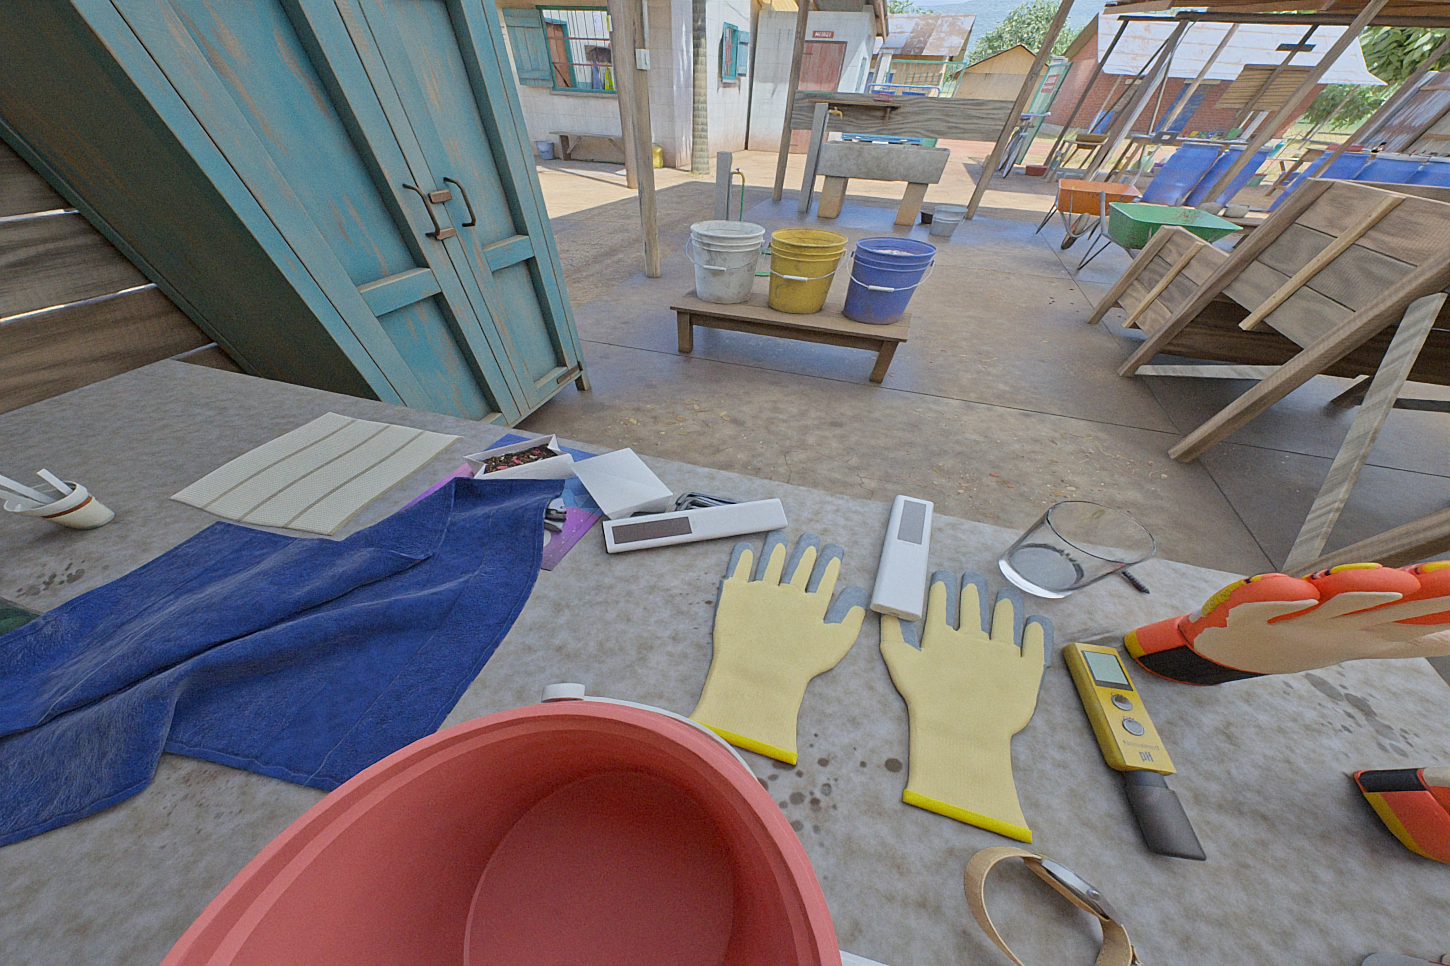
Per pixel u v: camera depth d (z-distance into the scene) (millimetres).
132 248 926
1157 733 318
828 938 125
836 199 4806
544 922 248
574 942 242
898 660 365
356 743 310
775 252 1940
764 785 303
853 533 480
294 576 394
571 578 423
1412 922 264
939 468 1695
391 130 957
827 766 314
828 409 1980
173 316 1066
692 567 438
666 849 273
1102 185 4395
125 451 536
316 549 416
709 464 1662
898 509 487
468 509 478
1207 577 453
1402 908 268
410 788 166
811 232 2045
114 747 288
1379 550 1071
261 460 531
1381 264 1348
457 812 209
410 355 1214
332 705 328
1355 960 251
